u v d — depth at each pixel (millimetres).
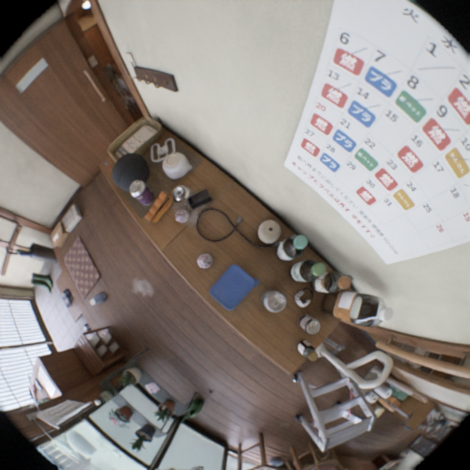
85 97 1051
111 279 1598
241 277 621
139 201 785
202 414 1230
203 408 1253
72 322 1644
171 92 543
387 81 116
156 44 316
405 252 296
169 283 1582
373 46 87
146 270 1615
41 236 1608
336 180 348
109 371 1091
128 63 503
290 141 379
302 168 405
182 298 1547
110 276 1606
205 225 747
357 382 428
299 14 106
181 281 1585
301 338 625
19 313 1151
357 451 783
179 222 754
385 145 198
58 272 1818
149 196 726
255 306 665
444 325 248
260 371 1359
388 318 324
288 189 554
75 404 397
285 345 621
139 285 1580
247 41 205
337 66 154
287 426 1147
